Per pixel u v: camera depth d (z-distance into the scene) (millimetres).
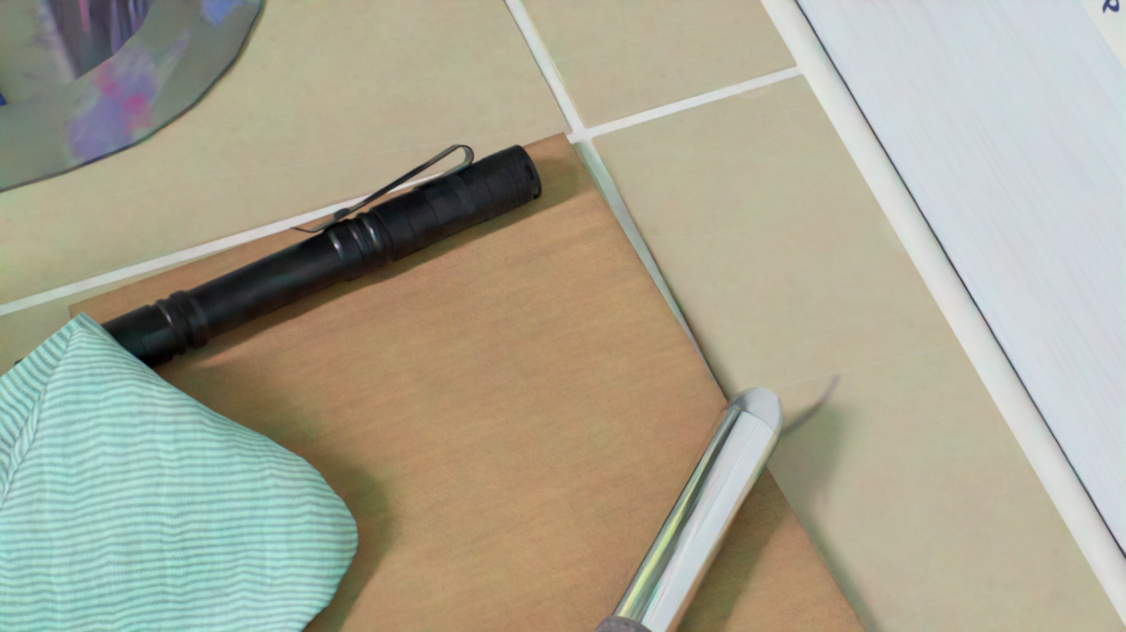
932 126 747
